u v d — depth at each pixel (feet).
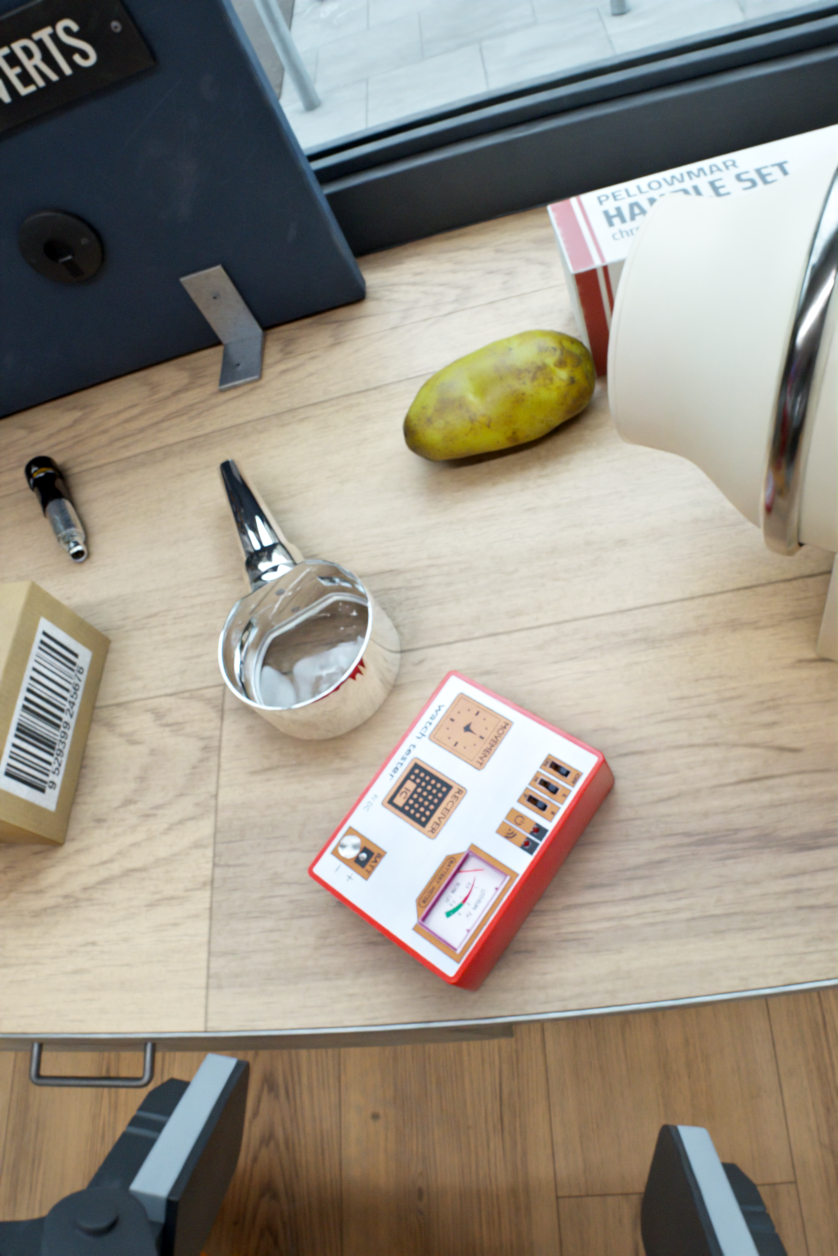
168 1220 0.321
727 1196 0.367
